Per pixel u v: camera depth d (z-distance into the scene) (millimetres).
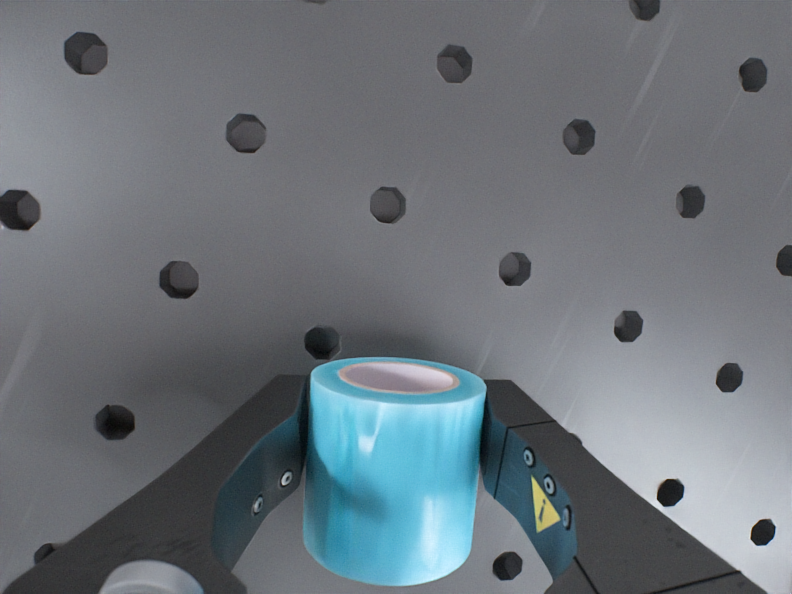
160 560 100
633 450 210
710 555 106
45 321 168
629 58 188
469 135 182
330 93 173
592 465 130
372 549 142
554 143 188
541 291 194
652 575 101
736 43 194
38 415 171
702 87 194
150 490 116
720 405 214
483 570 206
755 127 200
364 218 180
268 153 172
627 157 193
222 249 174
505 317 193
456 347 192
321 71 172
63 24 158
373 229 181
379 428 138
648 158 194
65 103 161
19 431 171
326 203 177
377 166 179
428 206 183
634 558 105
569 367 200
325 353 194
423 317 188
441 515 144
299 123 173
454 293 189
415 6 174
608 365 203
